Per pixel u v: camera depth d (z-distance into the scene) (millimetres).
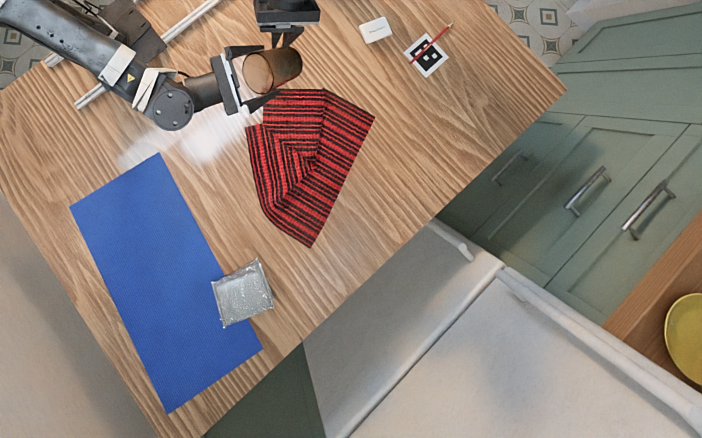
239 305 771
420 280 978
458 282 889
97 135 873
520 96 891
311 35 919
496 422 614
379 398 800
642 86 1092
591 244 819
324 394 902
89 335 1204
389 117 882
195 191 850
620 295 703
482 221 1098
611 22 1460
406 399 751
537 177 1085
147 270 816
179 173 857
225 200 846
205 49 912
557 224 925
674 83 1020
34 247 1273
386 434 723
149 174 854
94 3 1658
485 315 776
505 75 901
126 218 836
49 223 837
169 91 485
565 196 975
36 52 1616
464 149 868
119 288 809
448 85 896
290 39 583
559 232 904
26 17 484
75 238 831
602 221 844
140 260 820
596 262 788
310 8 570
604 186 918
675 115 929
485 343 730
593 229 843
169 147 868
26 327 1042
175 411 769
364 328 981
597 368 579
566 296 769
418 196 848
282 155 862
